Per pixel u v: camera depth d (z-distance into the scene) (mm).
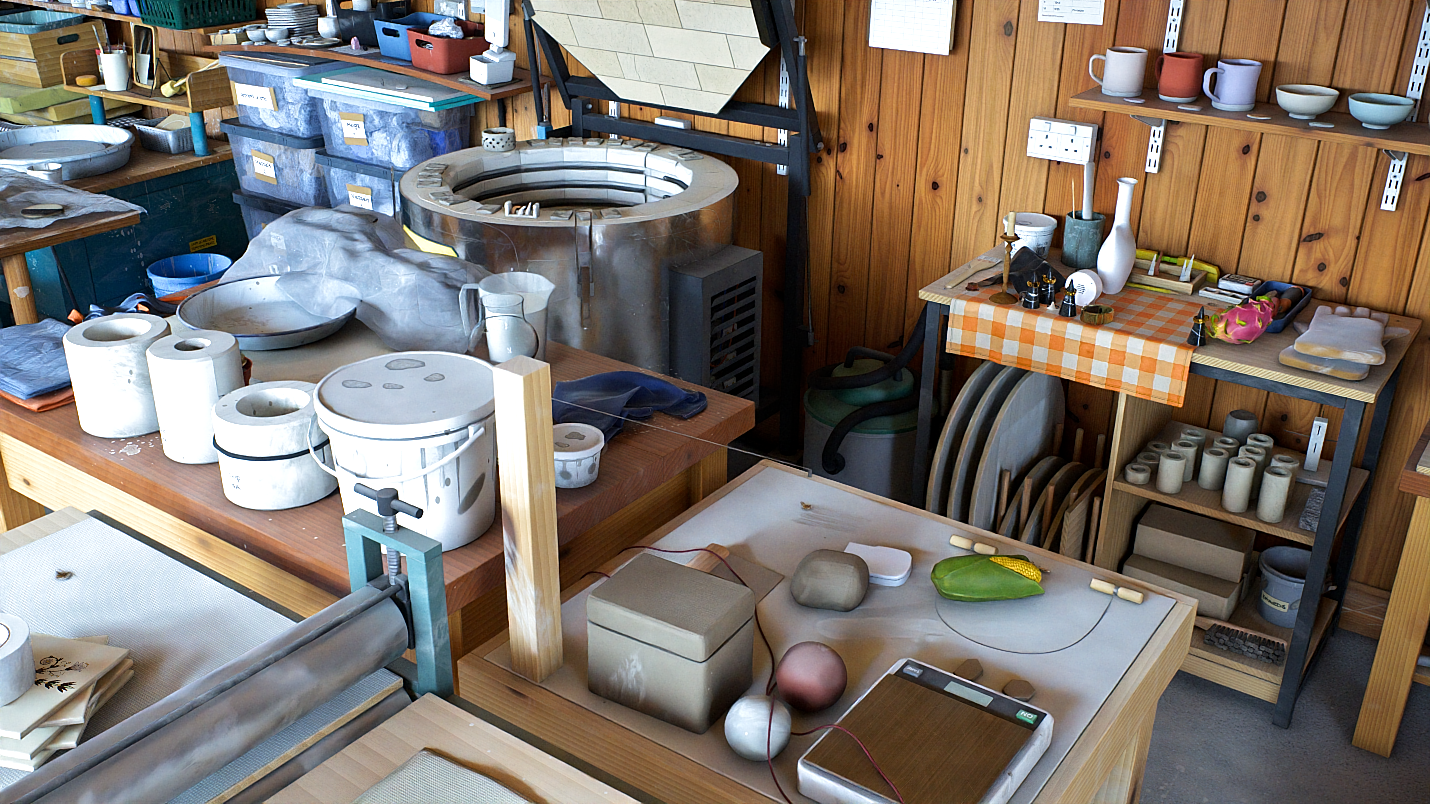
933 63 3121
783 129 3320
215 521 1724
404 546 1291
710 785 1382
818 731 1461
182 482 1785
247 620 1430
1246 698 2746
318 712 1287
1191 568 2884
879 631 1640
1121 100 2710
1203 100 2719
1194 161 2844
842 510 1920
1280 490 2545
